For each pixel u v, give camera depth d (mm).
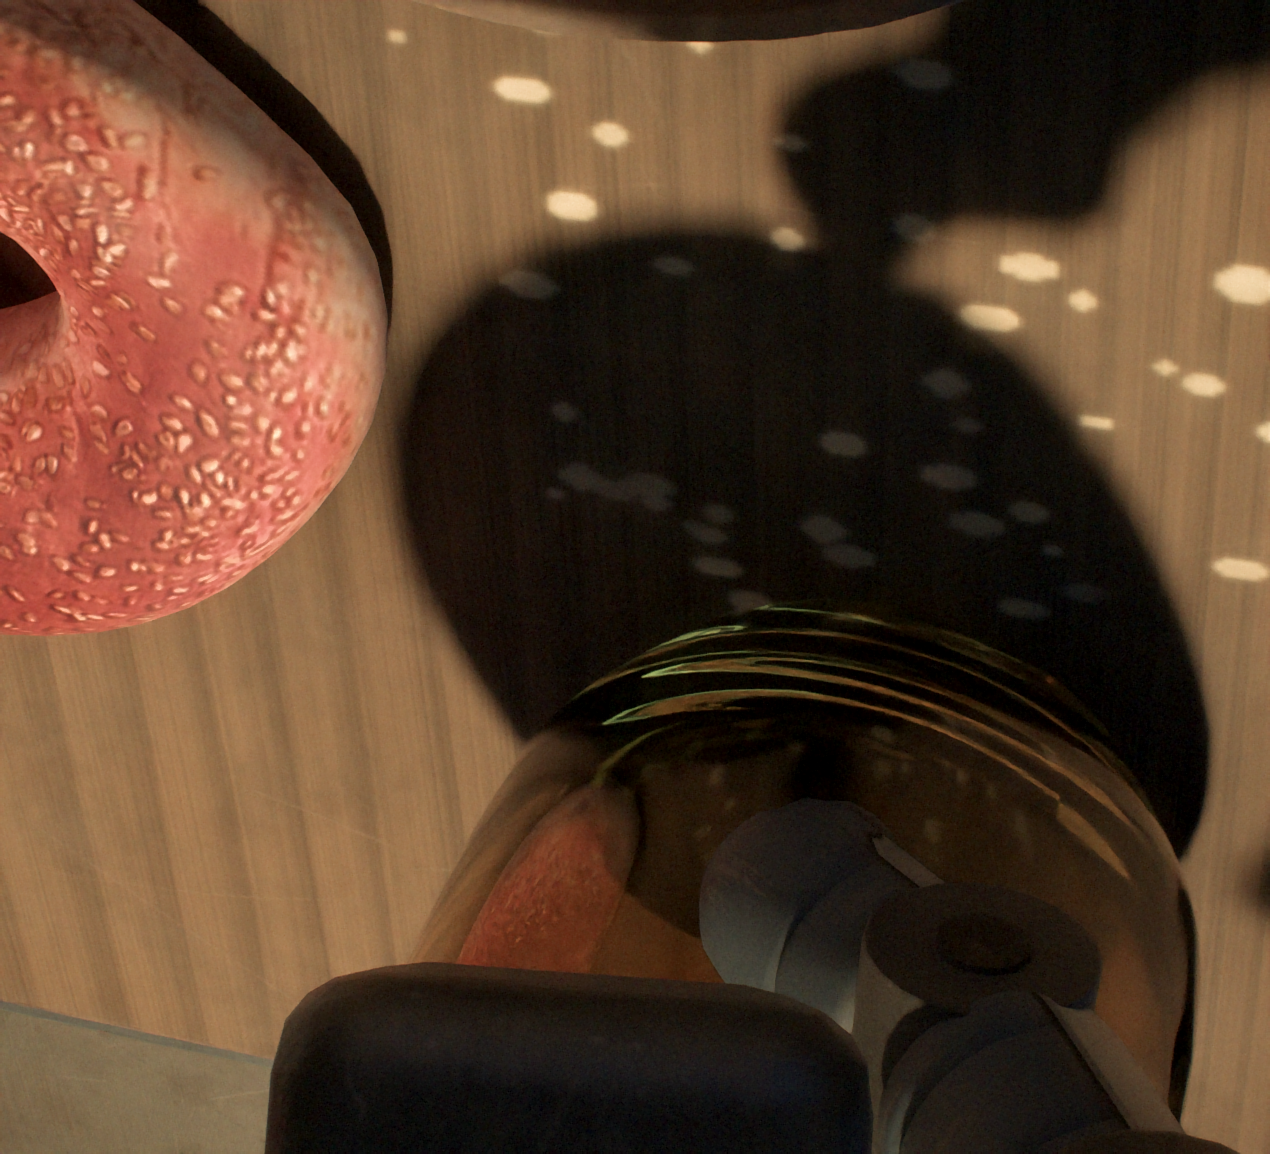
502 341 305
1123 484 293
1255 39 257
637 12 245
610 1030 85
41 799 376
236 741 357
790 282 289
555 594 326
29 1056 522
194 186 282
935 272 283
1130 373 284
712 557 315
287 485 301
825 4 239
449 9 250
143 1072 514
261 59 291
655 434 307
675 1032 85
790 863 234
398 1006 85
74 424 299
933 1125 210
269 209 285
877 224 282
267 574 337
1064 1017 215
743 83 276
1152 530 295
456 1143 84
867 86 272
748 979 235
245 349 289
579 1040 85
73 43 279
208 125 284
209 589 314
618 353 301
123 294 287
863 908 228
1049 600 305
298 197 288
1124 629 304
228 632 346
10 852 385
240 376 290
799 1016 86
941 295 285
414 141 292
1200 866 322
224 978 389
